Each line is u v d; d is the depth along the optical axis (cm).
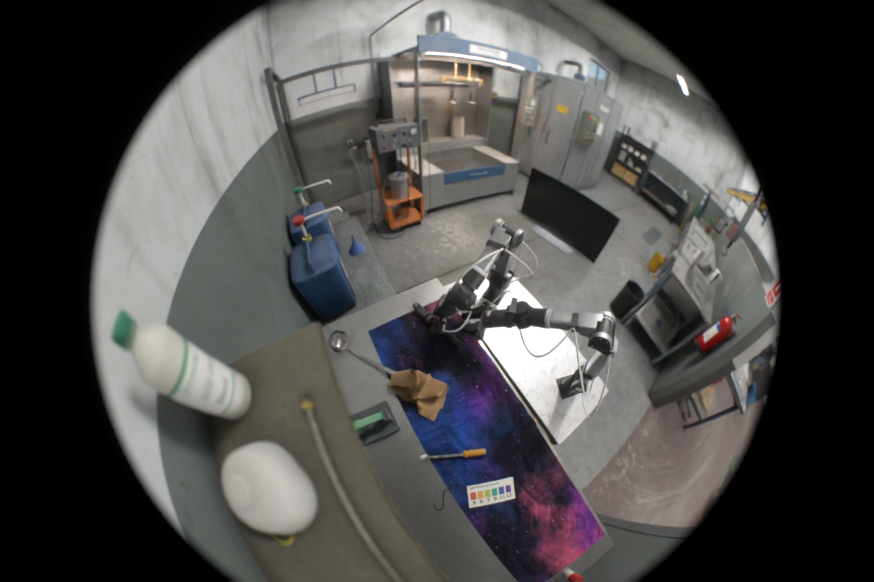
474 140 295.2
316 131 208.7
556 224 244.2
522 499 48.9
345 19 89.8
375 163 201.0
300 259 90.2
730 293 78.1
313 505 14.2
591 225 203.8
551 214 242.1
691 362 98.0
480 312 74.1
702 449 78.1
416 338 83.2
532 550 36.0
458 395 70.9
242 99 46.8
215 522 7.0
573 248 246.0
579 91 172.1
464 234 253.9
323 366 24.3
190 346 13.2
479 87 237.6
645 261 242.2
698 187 230.3
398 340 82.7
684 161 234.1
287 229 110.7
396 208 288.6
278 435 18.9
